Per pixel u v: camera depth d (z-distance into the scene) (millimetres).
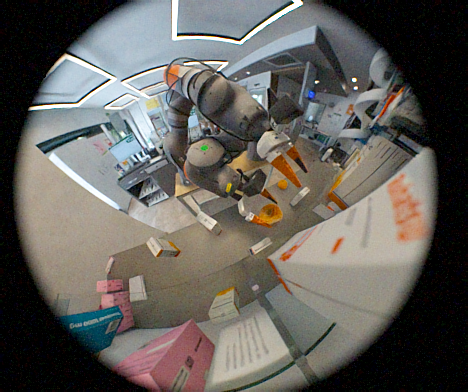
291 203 462
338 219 53
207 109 156
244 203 242
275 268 101
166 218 1487
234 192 253
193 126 1299
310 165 711
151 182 1634
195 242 402
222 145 222
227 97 131
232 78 2249
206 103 145
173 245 376
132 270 277
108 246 333
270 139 139
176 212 1559
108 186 1226
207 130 1360
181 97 309
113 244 382
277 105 98
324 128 2685
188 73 160
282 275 85
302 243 80
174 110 329
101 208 386
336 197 154
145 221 1458
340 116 1717
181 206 1638
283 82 1748
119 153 852
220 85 114
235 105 145
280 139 152
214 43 604
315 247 52
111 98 944
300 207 456
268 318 50
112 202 1280
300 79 1433
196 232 436
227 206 1555
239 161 929
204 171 217
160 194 1713
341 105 1425
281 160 135
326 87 1208
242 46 703
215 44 634
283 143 164
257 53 842
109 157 1334
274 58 804
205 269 318
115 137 9866
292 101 79
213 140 220
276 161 143
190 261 342
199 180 238
